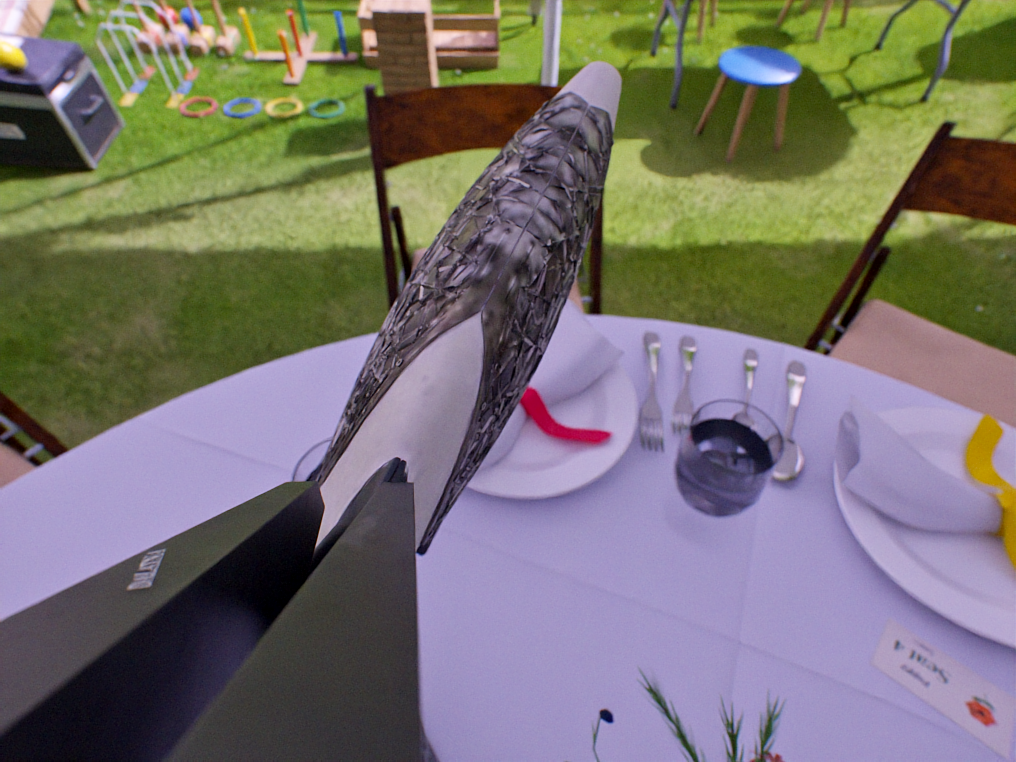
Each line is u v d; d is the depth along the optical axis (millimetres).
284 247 2092
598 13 3343
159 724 76
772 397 749
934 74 2683
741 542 631
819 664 560
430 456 156
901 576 590
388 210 1254
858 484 631
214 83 2795
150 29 2996
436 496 175
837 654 566
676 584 603
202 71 2846
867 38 3156
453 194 2303
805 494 667
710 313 1927
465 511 650
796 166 2446
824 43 3110
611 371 747
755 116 2685
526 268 182
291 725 53
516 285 178
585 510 651
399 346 178
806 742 523
